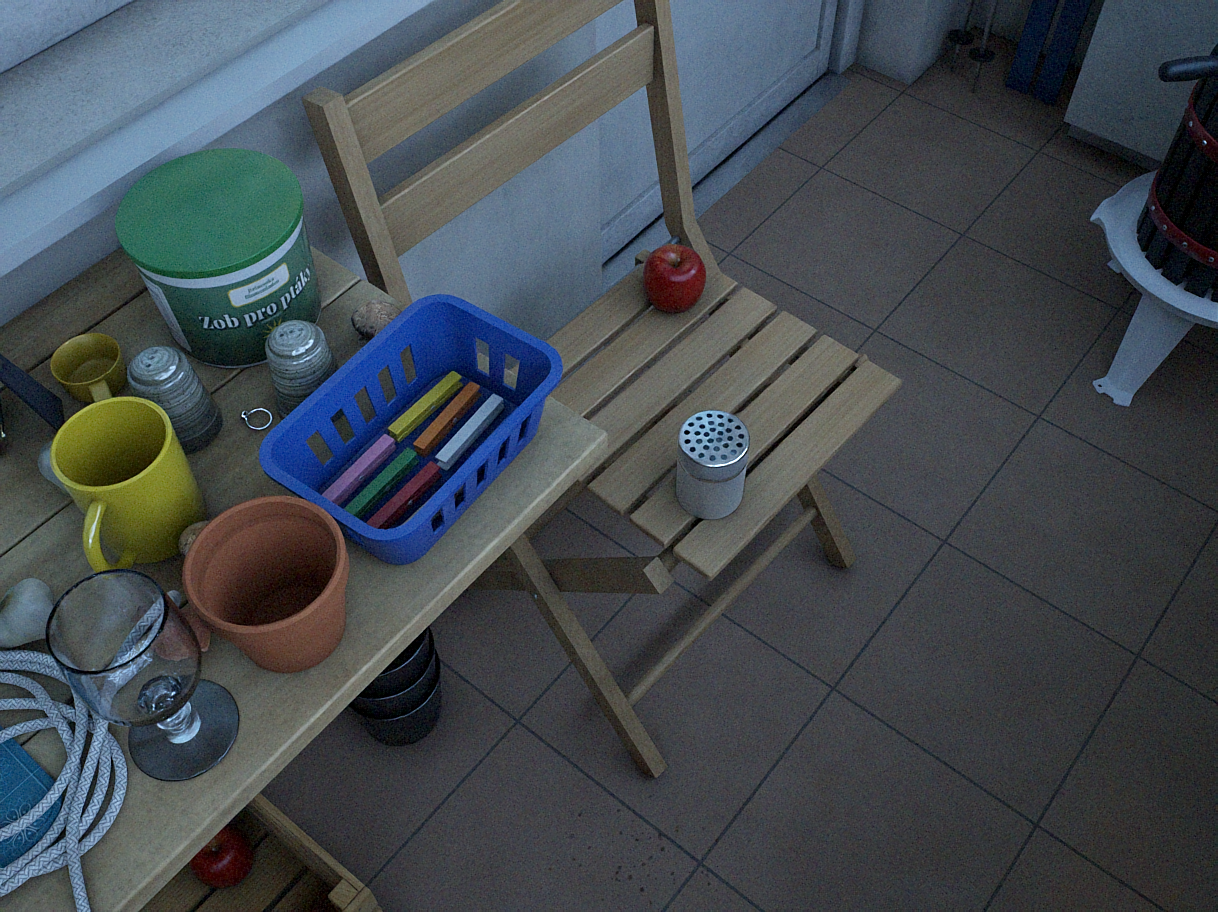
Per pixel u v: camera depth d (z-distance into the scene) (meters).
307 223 1.212
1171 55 1.984
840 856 1.450
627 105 1.896
